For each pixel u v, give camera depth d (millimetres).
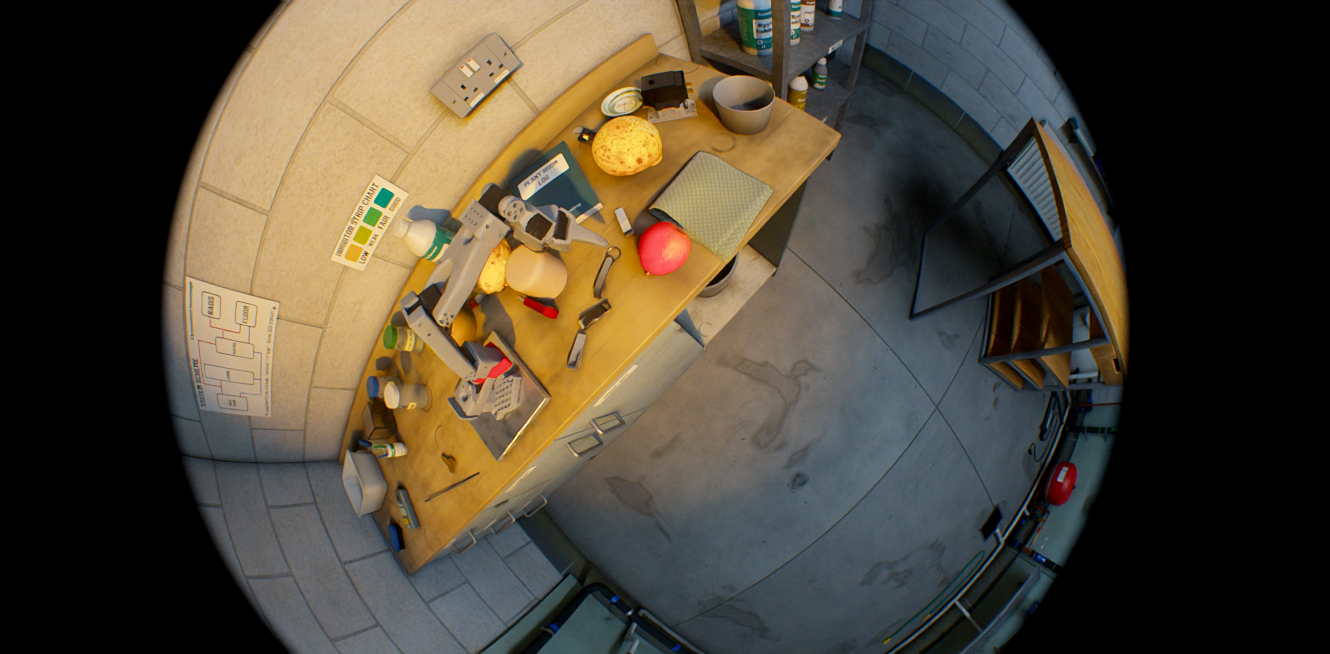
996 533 521
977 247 923
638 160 430
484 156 512
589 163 533
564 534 1337
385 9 132
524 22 327
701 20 525
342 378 534
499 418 466
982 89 506
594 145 433
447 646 406
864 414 1054
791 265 1249
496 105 440
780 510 1088
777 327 1230
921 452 920
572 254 507
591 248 498
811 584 949
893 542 862
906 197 1102
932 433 916
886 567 833
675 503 1225
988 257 888
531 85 455
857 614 799
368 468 571
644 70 549
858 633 744
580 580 1114
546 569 1047
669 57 538
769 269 1161
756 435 1183
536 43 381
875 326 1096
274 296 267
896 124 1143
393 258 500
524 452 475
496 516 730
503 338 520
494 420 482
